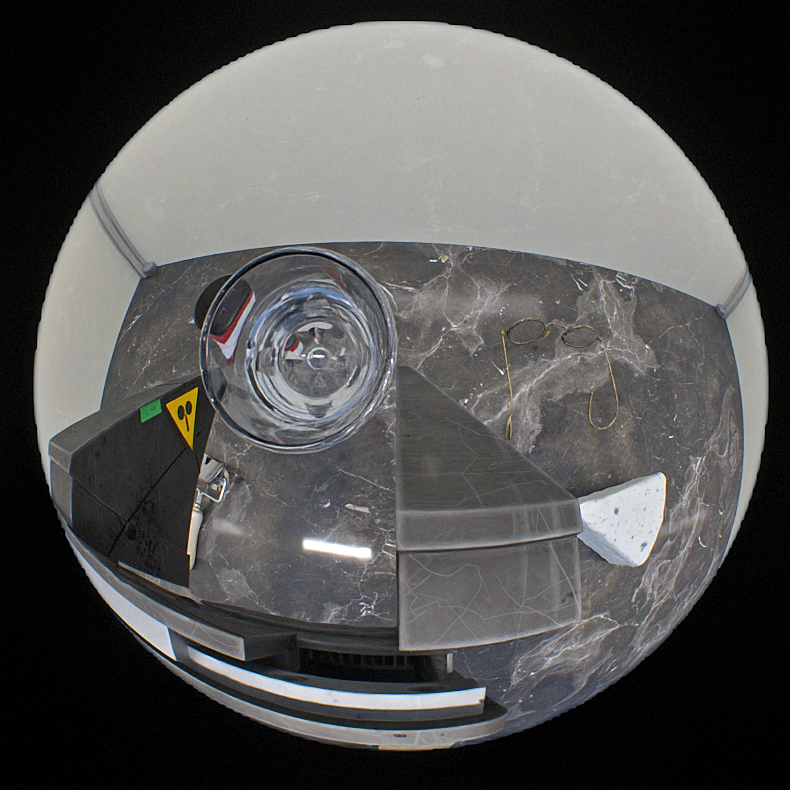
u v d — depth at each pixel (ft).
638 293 1.212
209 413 0.399
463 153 0.865
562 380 1.094
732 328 1.098
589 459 1.000
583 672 0.689
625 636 0.725
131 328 1.257
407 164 0.933
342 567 0.925
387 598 0.888
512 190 0.984
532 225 1.128
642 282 1.234
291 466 1.033
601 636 0.756
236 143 0.781
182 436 0.327
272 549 0.944
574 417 1.050
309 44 0.393
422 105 0.696
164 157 0.717
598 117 0.555
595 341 1.138
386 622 0.859
